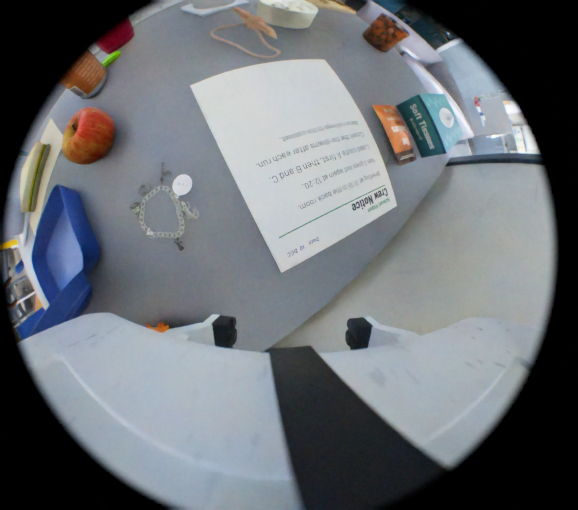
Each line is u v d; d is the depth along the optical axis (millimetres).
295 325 222
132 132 117
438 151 171
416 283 204
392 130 172
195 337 68
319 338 260
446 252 190
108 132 90
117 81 73
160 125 127
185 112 131
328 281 217
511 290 57
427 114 140
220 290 188
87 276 130
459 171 266
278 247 190
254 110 148
